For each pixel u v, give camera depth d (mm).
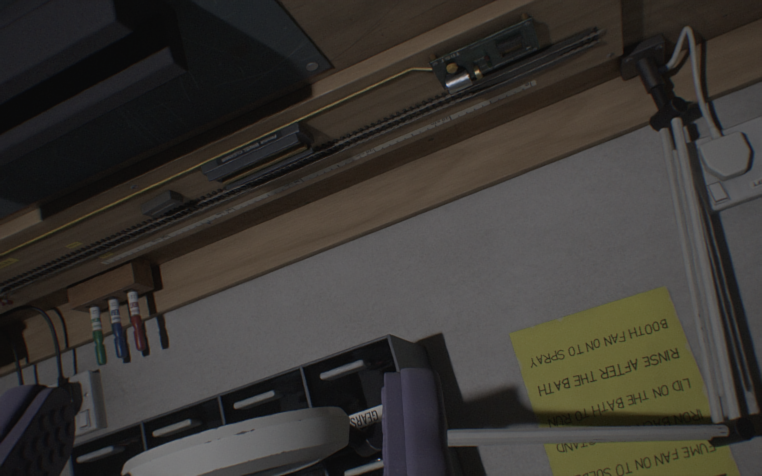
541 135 921
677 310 838
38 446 138
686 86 875
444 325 925
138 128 723
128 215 858
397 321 947
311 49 679
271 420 492
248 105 743
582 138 903
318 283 997
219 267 1035
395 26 685
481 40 696
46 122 576
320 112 758
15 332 1132
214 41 630
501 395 881
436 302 935
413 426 130
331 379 794
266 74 696
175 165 779
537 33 730
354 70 722
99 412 1051
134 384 1059
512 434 611
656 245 862
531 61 769
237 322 1025
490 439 606
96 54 570
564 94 913
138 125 718
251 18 615
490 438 605
